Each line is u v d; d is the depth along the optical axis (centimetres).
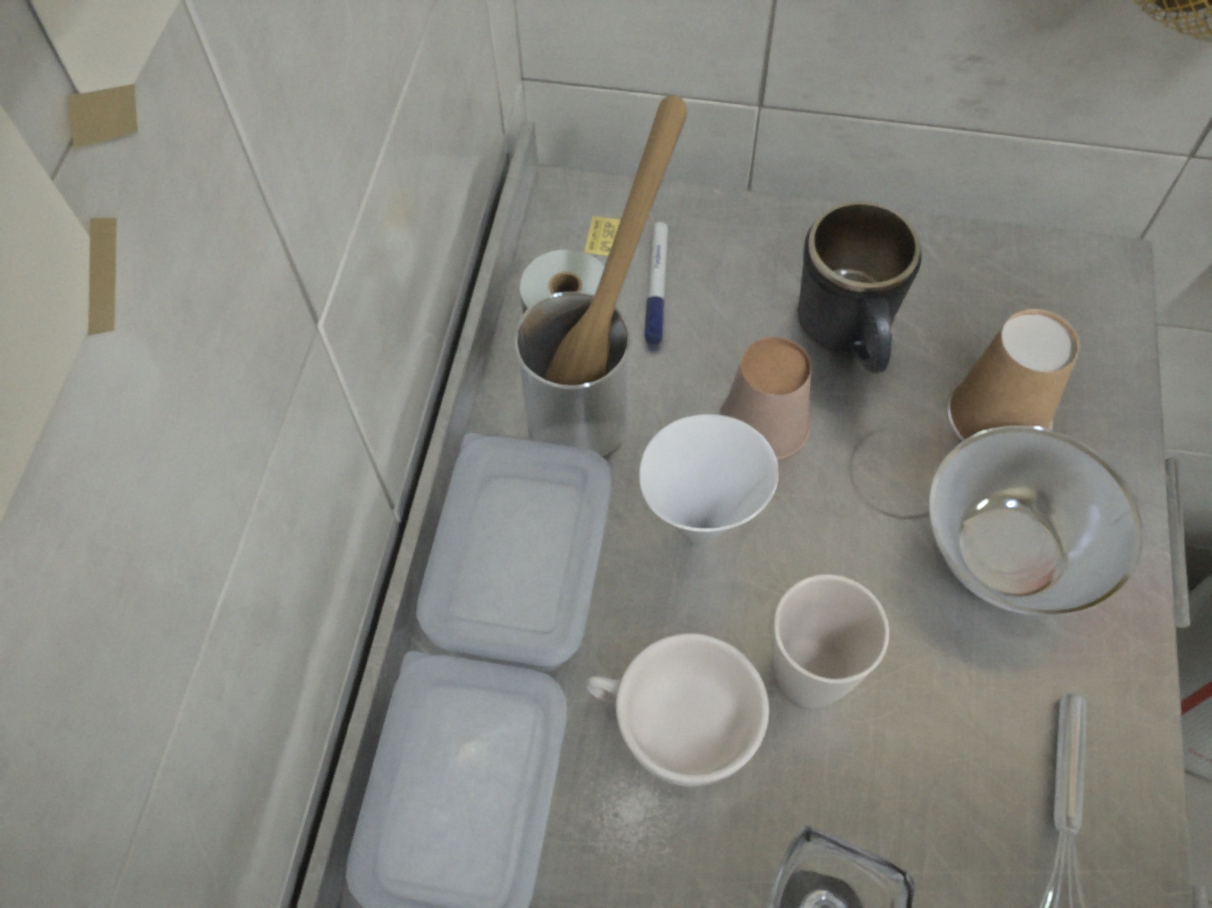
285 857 76.6
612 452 98.7
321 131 64.4
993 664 89.2
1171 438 147.6
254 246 58.0
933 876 81.8
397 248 81.4
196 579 56.9
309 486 70.8
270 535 65.7
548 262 102.5
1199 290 122.6
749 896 81.3
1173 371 135.5
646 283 107.3
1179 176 109.7
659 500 87.8
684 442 88.0
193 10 48.6
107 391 46.3
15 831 44.3
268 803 71.9
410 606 89.5
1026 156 110.6
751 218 110.9
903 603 91.7
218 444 57.2
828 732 86.8
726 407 97.8
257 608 65.4
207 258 53.1
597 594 92.5
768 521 95.4
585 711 87.9
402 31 75.7
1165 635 90.1
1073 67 100.8
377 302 78.7
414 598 90.4
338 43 65.0
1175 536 105.0
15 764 43.7
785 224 110.5
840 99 108.5
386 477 87.0
